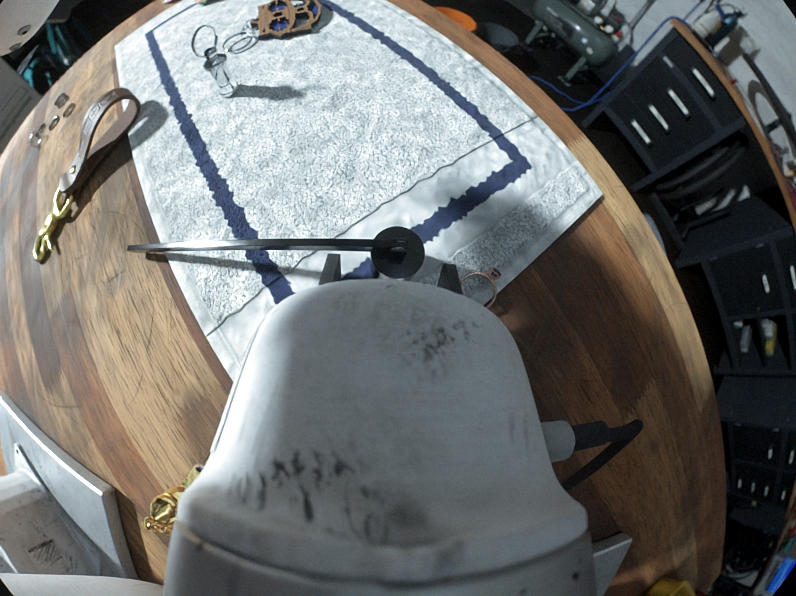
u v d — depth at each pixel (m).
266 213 0.131
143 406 0.113
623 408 0.135
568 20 0.939
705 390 0.145
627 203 0.158
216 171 0.132
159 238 0.124
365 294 0.058
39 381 0.100
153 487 0.105
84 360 0.111
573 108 1.233
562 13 0.932
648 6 0.643
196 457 0.112
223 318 0.122
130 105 0.128
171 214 0.126
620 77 1.197
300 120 0.141
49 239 0.111
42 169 0.123
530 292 0.140
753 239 0.601
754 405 0.699
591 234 0.150
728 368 0.986
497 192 0.143
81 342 0.112
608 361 0.139
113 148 0.132
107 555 0.074
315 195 0.134
